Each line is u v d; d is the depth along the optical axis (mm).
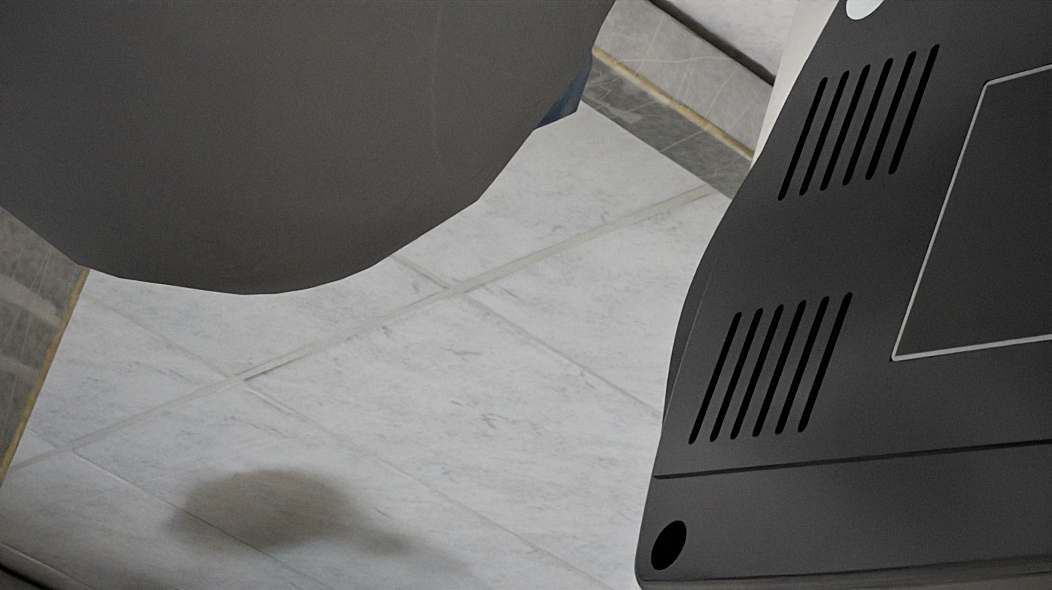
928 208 271
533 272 1133
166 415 1402
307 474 1418
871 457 258
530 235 1104
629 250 1091
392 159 69
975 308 255
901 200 276
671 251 1081
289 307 1236
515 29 70
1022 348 246
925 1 293
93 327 1324
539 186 1065
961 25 283
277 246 71
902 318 265
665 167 1022
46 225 72
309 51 66
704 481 281
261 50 66
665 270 1097
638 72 904
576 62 73
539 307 1161
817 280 282
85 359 1365
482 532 1419
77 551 1645
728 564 270
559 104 82
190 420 1398
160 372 1351
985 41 278
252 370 1319
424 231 74
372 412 1317
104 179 69
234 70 66
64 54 66
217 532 1542
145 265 72
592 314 1152
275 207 69
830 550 256
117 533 1593
